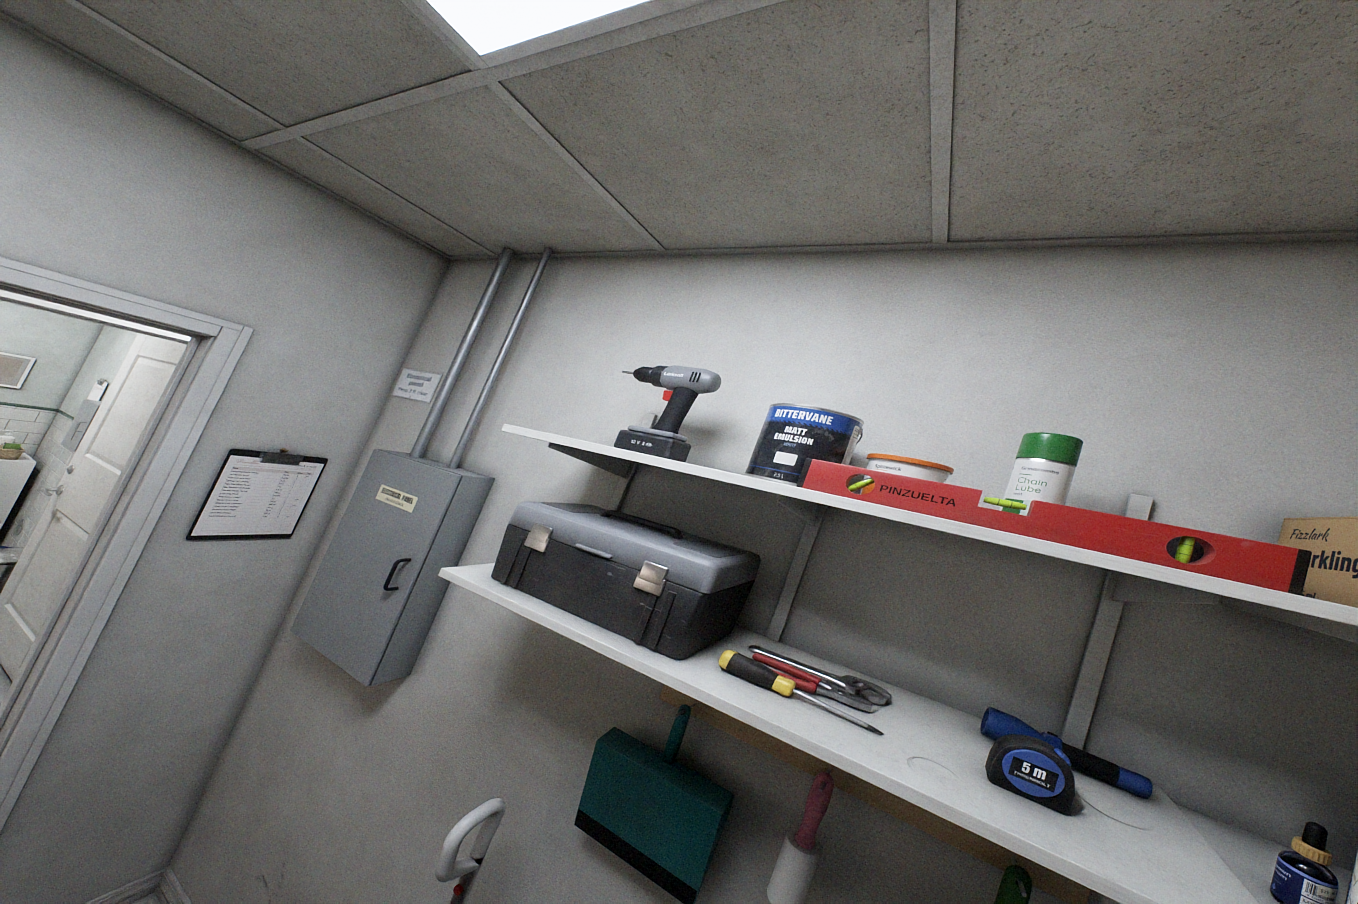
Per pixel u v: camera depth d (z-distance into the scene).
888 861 0.699
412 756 1.119
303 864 1.174
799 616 0.838
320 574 1.274
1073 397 0.751
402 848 1.063
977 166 0.682
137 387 2.313
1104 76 0.515
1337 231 0.654
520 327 1.354
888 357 0.890
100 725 1.185
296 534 1.432
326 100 0.866
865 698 0.651
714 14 0.538
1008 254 0.848
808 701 0.615
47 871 1.177
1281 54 0.457
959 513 0.540
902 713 0.642
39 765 1.115
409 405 1.479
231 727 1.430
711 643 0.737
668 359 1.104
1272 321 0.674
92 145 0.940
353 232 1.342
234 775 1.372
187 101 0.973
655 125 0.743
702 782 0.782
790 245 1.017
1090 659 0.653
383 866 1.072
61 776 1.152
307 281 1.285
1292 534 0.576
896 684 0.751
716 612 0.706
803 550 0.852
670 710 0.891
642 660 0.629
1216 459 0.662
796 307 0.999
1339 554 0.500
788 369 0.970
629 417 1.108
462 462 1.309
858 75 0.579
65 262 0.952
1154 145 0.585
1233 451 0.656
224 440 1.232
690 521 0.974
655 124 0.741
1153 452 0.692
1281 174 0.587
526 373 1.294
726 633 0.786
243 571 1.346
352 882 1.097
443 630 1.180
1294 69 0.468
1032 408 0.771
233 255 1.151
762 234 0.997
